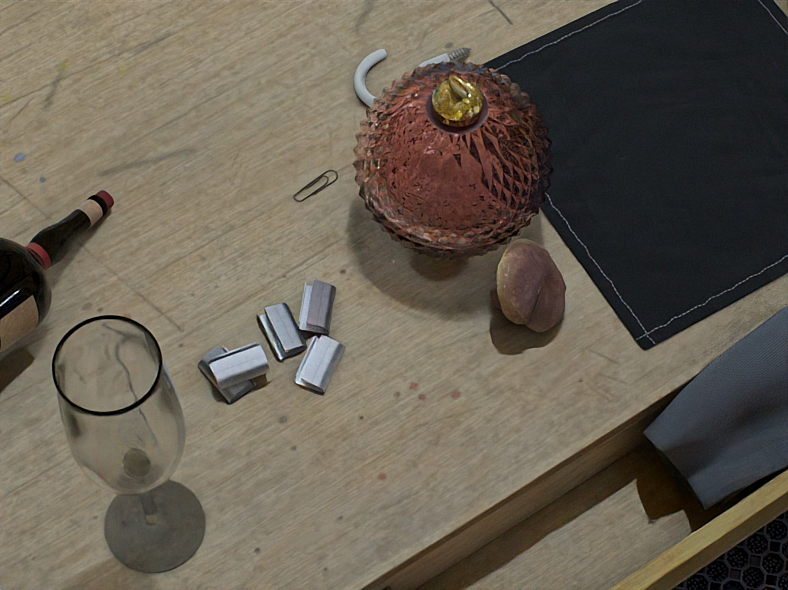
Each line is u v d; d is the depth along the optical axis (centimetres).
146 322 110.8
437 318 111.2
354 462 106.7
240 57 119.9
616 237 113.8
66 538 104.3
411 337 110.6
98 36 120.6
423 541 104.5
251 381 108.7
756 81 119.5
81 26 121.0
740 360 108.3
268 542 104.4
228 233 113.7
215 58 119.9
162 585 103.1
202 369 109.0
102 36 120.6
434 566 108.2
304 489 105.9
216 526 104.8
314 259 113.0
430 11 121.9
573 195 115.2
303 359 109.1
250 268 112.6
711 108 118.4
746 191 115.5
